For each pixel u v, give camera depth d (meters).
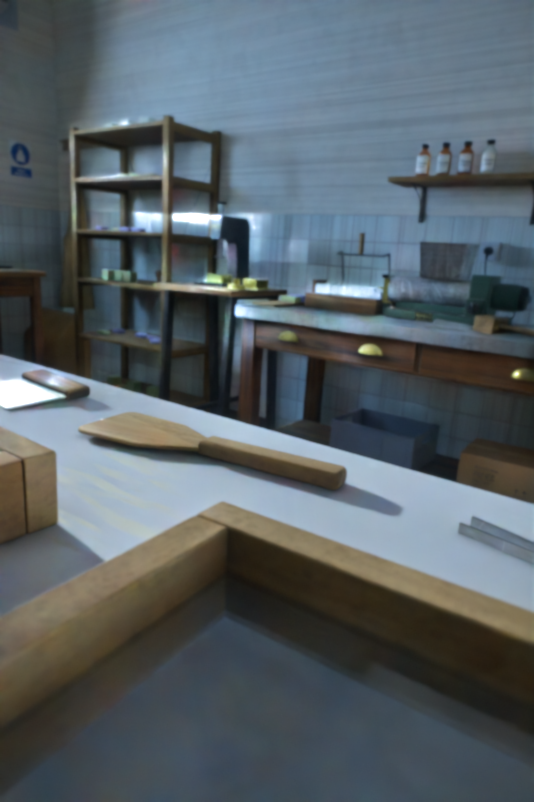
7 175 3.952
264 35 3.023
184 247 3.621
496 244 2.467
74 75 3.964
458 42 2.465
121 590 0.213
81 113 3.987
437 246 2.237
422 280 2.329
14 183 4.002
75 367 3.997
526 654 0.199
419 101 2.604
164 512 0.387
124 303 3.977
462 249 2.182
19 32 3.831
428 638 0.219
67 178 4.200
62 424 0.560
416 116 2.623
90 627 0.201
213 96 3.287
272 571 0.257
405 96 2.637
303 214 3.065
